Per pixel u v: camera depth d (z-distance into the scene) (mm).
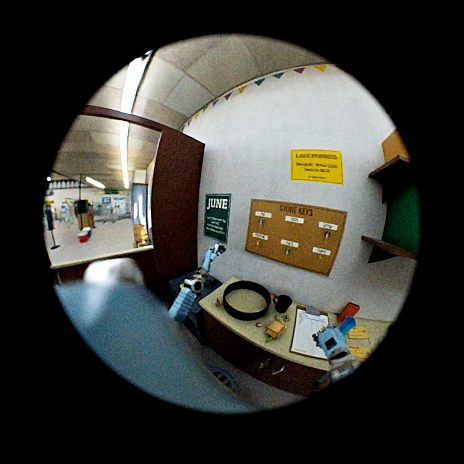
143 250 612
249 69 336
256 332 336
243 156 653
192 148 776
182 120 1080
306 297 475
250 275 715
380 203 207
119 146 1235
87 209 2362
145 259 635
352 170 285
